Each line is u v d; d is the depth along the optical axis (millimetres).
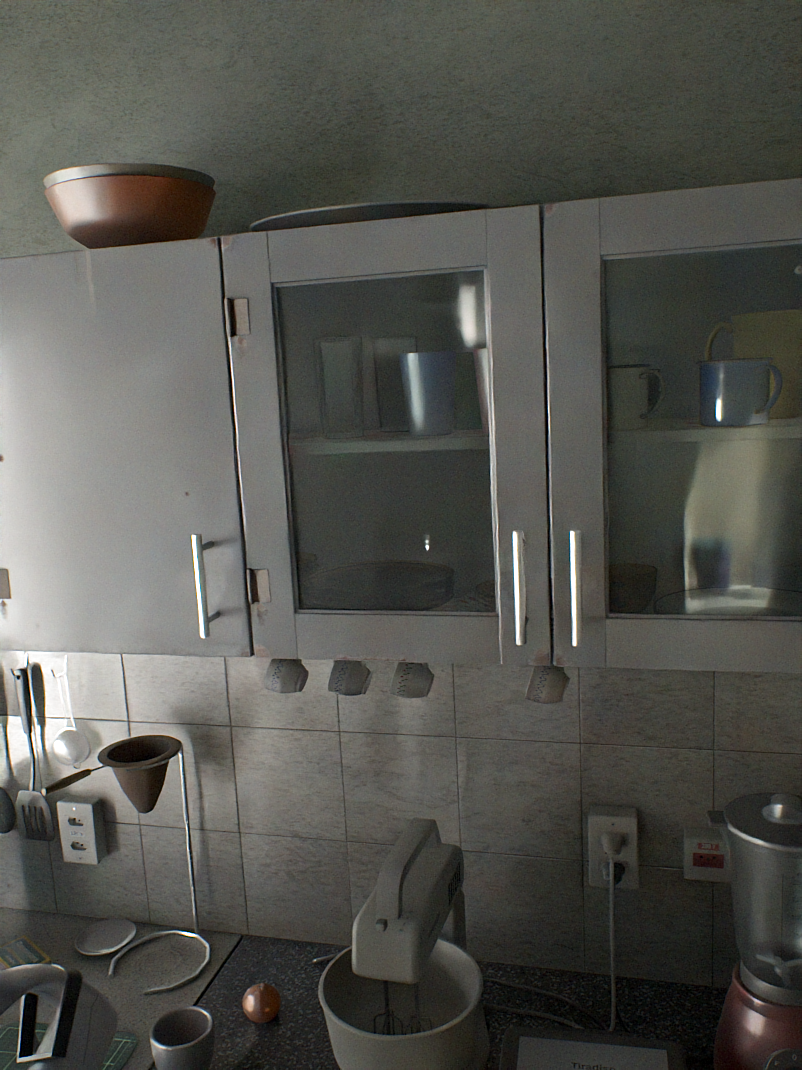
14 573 1307
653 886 1463
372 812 1566
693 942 1463
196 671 1605
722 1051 1248
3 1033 1443
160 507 1230
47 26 1481
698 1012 1412
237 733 1606
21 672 1667
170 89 1447
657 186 1292
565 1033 1244
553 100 1307
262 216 1445
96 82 1476
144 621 1267
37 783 1734
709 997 1444
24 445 1267
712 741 1401
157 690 1632
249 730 1599
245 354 1163
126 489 1238
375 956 1170
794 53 1223
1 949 1625
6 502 1290
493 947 1552
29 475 1273
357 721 1544
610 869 1356
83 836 1687
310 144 1406
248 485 1193
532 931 1529
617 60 1277
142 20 1439
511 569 1124
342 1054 1185
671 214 1010
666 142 1280
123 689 1650
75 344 1220
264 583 1210
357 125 1383
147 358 1198
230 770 1622
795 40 1220
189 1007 1365
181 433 1204
